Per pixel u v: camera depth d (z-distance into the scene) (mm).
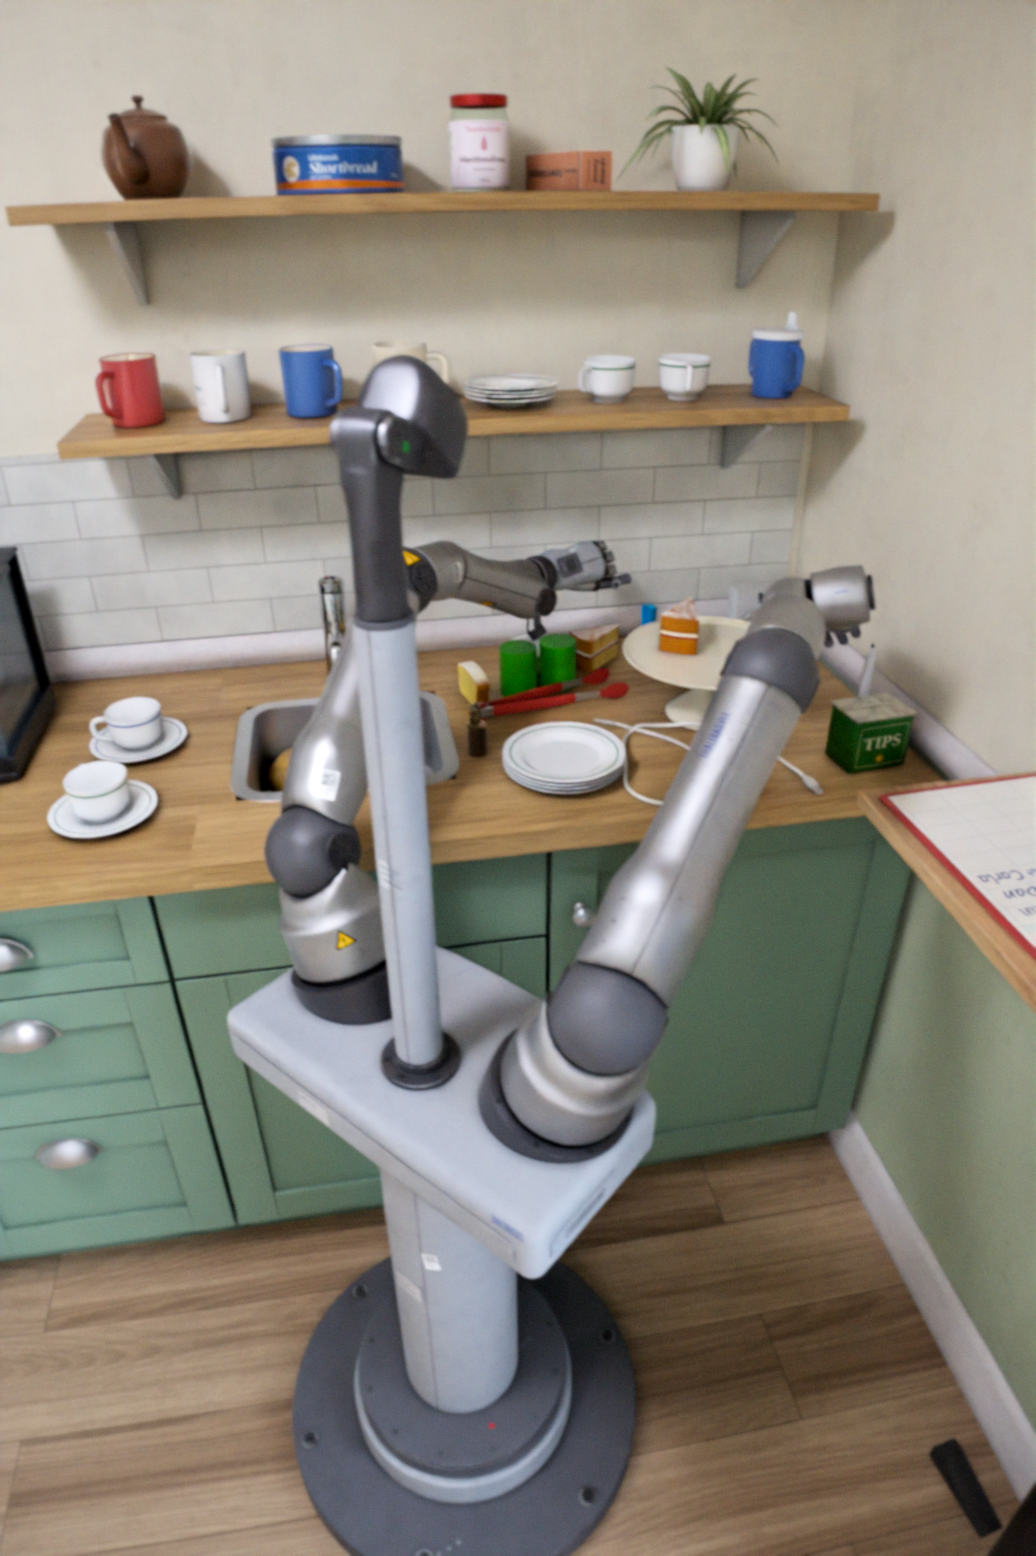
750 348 1638
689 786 940
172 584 1709
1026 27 1120
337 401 1456
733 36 1439
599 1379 1529
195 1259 1758
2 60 1299
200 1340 1629
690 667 1533
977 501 1331
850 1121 1880
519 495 1739
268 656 1800
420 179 1468
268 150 1414
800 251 1616
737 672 972
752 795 944
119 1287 1710
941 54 1284
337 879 1127
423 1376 1374
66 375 1518
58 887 1256
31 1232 1628
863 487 1626
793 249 1613
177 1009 1440
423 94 1412
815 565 1827
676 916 893
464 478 1707
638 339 1645
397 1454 1369
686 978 1600
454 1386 1359
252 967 1421
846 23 1454
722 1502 1413
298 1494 1426
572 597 1856
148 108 1360
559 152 1368
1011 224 1195
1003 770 1336
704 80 1464
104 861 1288
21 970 1358
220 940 1387
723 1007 1651
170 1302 1687
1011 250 1202
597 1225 1817
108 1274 1731
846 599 1187
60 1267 1741
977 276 1273
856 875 1551
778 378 1572
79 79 1327
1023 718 1283
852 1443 1479
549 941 1506
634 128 1482
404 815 904
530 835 1346
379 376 773
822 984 1666
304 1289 1710
